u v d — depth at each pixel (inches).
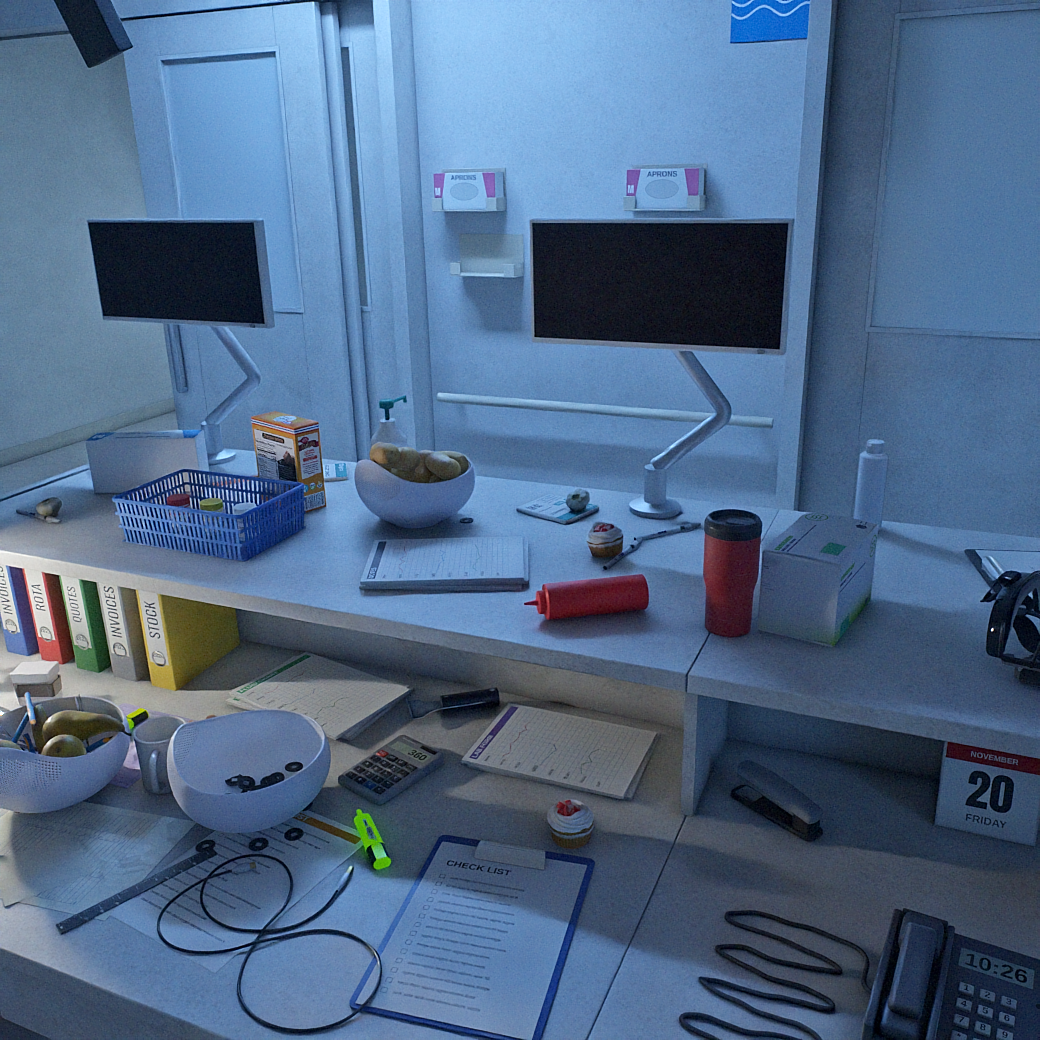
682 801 57.36
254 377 90.47
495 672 71.13
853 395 123.85
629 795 59.05
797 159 119.15
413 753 62.91
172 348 158.24
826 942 48.01
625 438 139.76
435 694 71.27
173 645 71.81
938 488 123.34
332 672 73.26
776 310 67.34
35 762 55.47
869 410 123.66
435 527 75.42
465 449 150.90
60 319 253.29
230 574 67.69
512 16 127.23
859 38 111.12
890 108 112.01
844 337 122.06
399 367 144.05
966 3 106.08
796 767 61.73
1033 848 54.08
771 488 133.57
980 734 47.76
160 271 87.47
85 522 78.41
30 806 56.62
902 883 51.74
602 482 143.41
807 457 128.68
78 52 248.84
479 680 71.95
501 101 131.37
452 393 148.66
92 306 262.13
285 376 153.47
